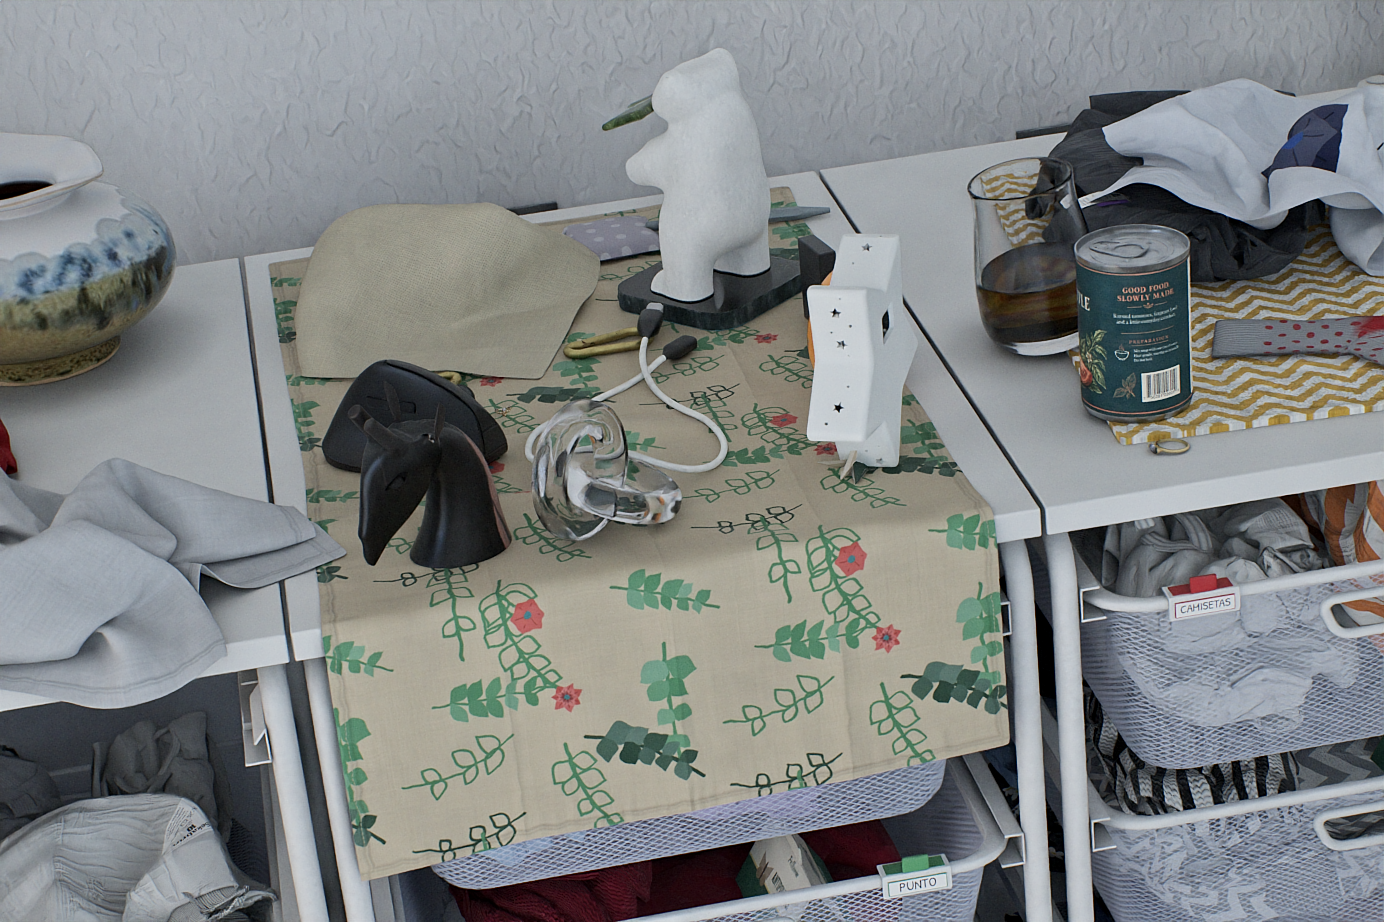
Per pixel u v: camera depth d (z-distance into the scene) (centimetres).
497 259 203.7
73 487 187.1
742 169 198.2
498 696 170.1
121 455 190.8
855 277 174.7
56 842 188.3
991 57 237.9
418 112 231.4
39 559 165.2
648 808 174.7
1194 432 178.5
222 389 198.9
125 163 229.0
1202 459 175.7
